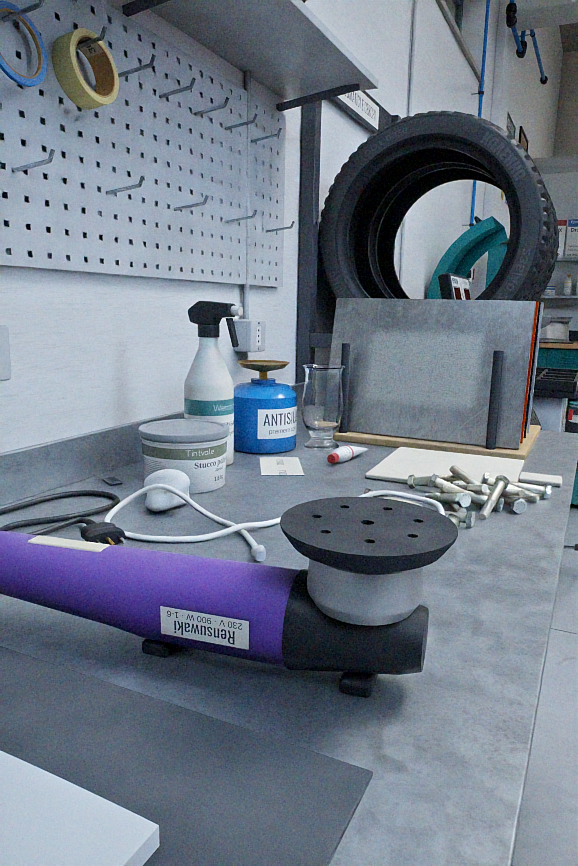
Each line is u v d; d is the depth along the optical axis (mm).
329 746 404
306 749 395
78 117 995
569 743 1773
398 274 2672
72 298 1044
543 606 603
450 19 2924
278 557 705
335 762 384
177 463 916
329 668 453
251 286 1569
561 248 5932
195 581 477
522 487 950
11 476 868
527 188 1560
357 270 2007
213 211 1358
